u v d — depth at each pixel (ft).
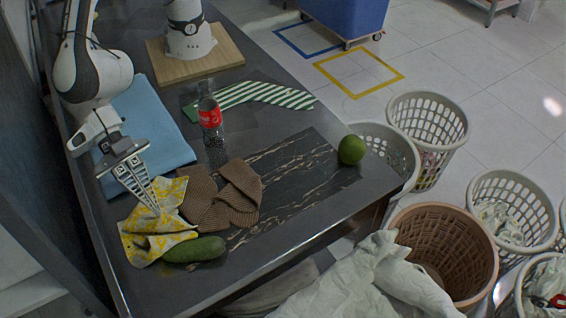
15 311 1.979
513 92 8.418
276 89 3.856
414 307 2.608
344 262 2.945
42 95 3.811
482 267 4.169
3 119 1.948
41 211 2.010
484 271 4.099
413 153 5.183
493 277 3.827
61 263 1.954
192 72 3.978
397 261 2.794
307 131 3.478
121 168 2.509
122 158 2.517
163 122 3.458
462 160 6.971
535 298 4.193
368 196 3.005
